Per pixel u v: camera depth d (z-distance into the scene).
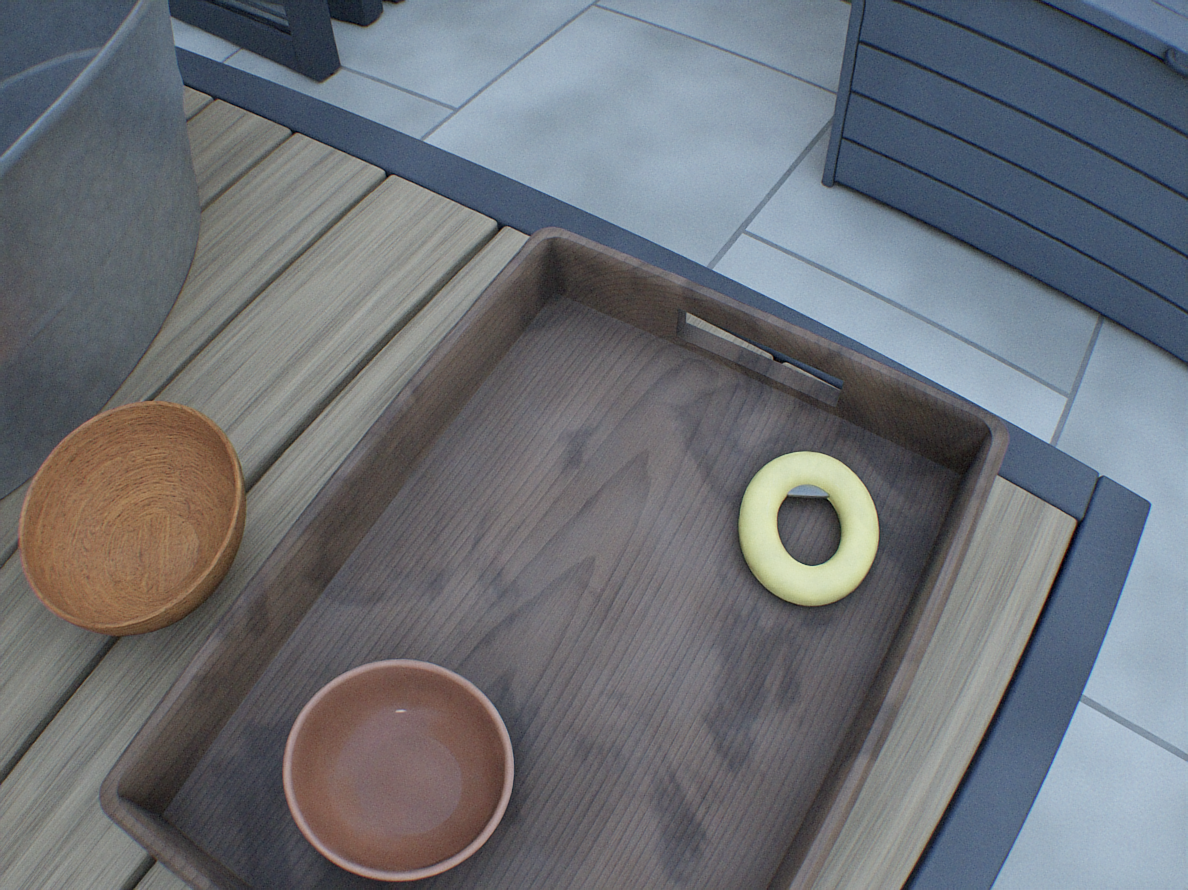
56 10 0.548
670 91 1.809
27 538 0.416
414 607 0.441
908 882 0.379
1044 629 0.432
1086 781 1.082
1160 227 1.270
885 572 0.443
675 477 0.475
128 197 0.466
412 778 0.390
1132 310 1.413
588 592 0.443
